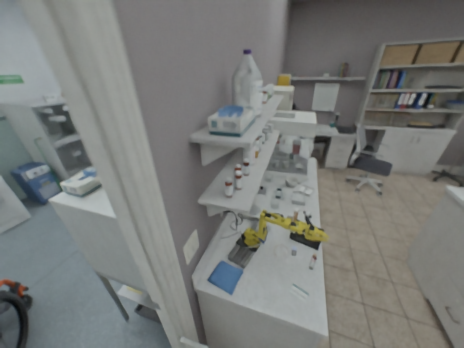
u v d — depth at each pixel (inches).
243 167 40.76
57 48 14.13
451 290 57.70
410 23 114.05
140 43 18.15
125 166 18.71
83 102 15.88
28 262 85.90
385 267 79.21
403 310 65.94
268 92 52.37
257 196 63.69
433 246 68.43
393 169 144.35
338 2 119.25
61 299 71.80
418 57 110.78
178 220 29.46
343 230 96.92
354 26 121.94
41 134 112.18
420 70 121.64
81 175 42.95
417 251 75.62
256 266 41.81
